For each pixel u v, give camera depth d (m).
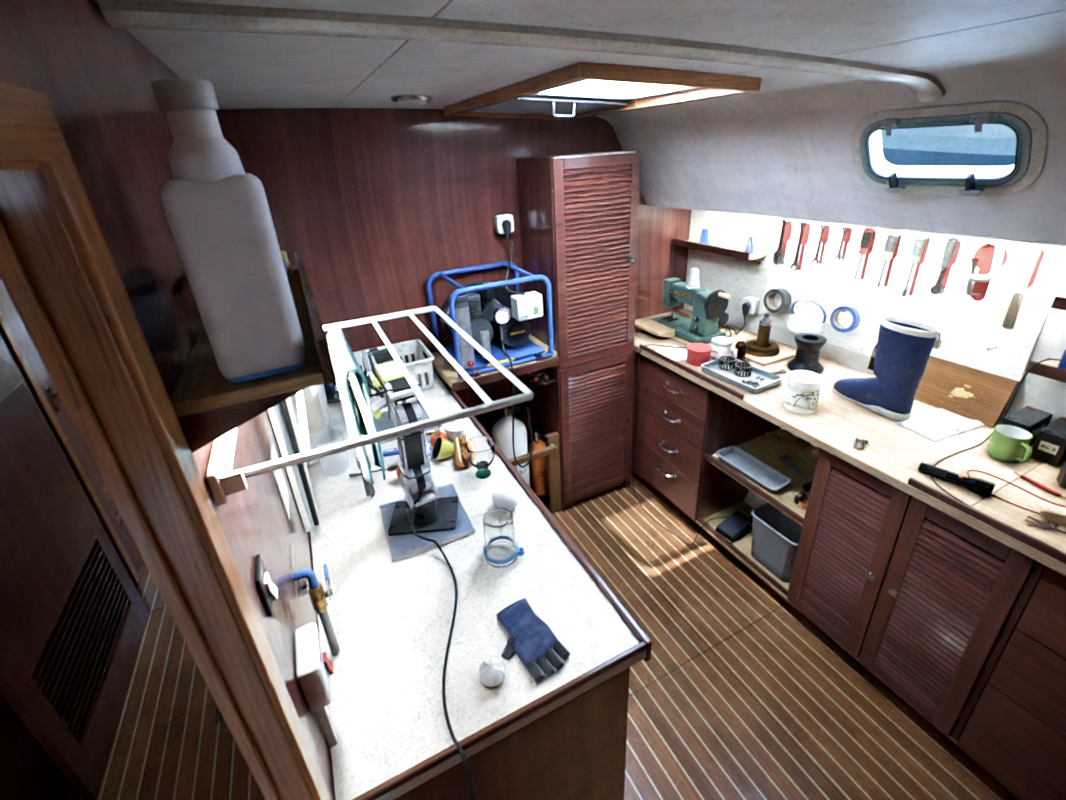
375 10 0.650
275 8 0.618
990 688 1.359
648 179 2.446
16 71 0.330
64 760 1.461
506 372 0.762
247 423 0.845
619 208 2.147
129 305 0.397
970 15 0.743
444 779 0.837
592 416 2.495
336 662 0.994
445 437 1.673
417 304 2.252
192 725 1.755
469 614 1.079
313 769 0.640
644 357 2.476
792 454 2.242
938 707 1.507
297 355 0.504
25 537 1.526
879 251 1.902
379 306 2.179
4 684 1.314
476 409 0.657
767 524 2.040
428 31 0.705
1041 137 1.164
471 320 2.163
